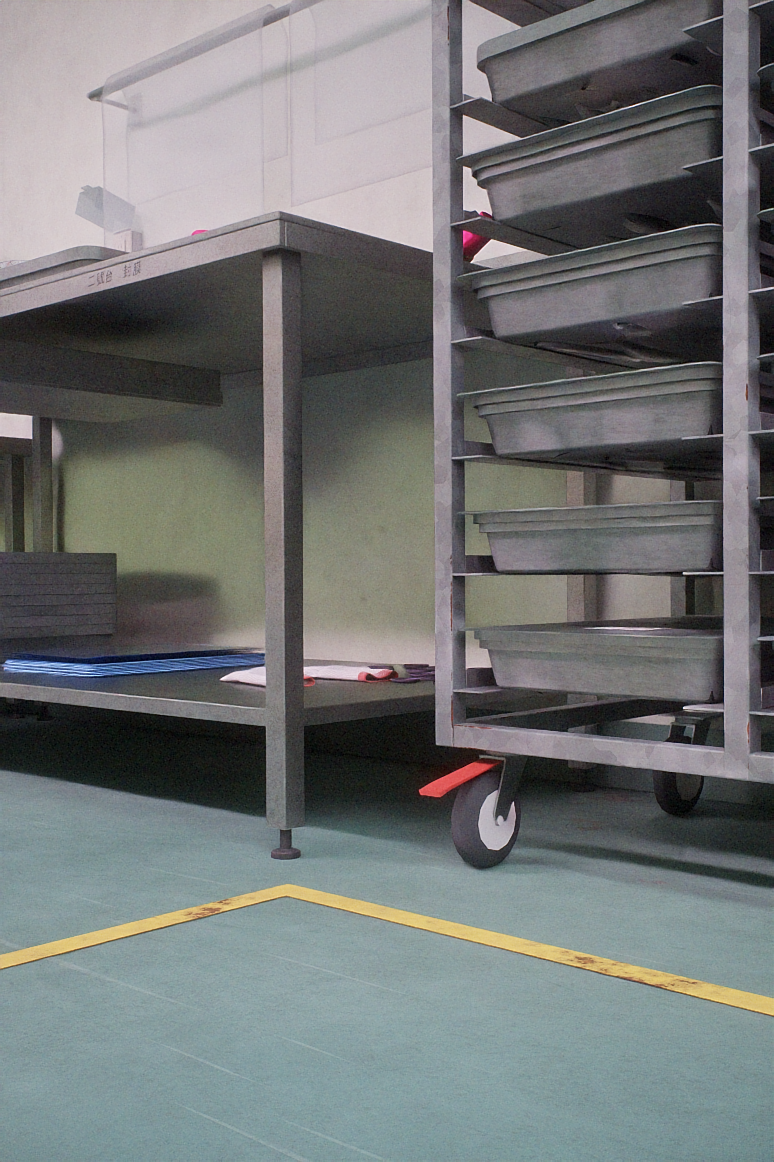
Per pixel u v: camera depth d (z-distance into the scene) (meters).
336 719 1.786
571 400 1.562
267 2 2.871
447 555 1.674
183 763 2.608
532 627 1.675
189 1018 1.113
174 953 1.303
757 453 1.403
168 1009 1.137
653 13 1.497
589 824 1.952
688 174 1.481
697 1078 0.977
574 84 1.598
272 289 1.722
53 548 3.474
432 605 2.559
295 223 1.690
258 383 2.882
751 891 1.542
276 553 1.722
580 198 1.578
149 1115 0.916
